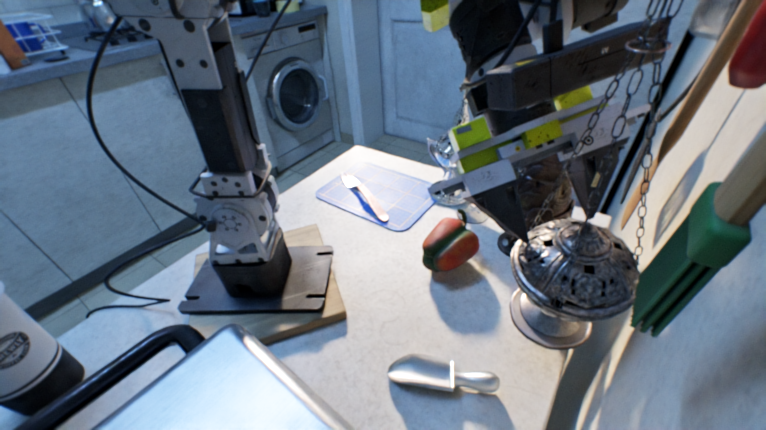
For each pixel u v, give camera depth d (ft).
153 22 0.868
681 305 0.415
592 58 0.713
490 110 0.975
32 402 1.240
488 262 1.757
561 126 0.928
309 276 1.640
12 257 4.221
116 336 1.548
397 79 7.628
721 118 1.066
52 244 4.499
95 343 1.526
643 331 0.465
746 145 0.783
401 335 1.459
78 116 4.261
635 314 0.470
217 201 1.243
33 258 4.390
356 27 6.660
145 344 1.102
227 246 1.363
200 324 1.503
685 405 0.571
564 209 1.506
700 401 0.534
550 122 0.898
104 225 4.912
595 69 0.725
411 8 6.549
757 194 0.329
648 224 1.456
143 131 4.899
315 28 6.917
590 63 0.716
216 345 1.039
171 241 1.205
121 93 4.535
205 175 1.151
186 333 1.115
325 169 2.617
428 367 1.329
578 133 0.930
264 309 1.504
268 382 0.938
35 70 3.765
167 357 1.448
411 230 1.992
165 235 5.862
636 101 3.187
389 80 7.760
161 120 5.040
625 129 0.921
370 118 8.065
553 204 1.470
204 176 1.145
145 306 1.643
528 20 0.724
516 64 0.711
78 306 4.913
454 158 1.008
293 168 7.687
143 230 5.379
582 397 1.314
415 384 1.225
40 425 0.934
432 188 0.997
